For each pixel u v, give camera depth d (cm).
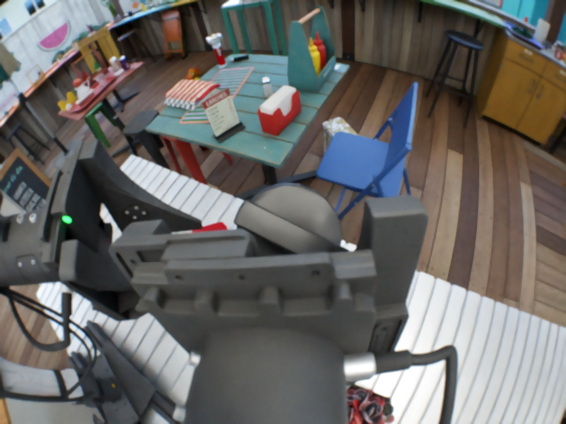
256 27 257.4
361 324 7.0
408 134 67.4
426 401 37.7
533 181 135.0
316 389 6.0
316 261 6.3
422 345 44.8
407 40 191.2
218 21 267.3
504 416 28.9
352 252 7.3
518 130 153.8
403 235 7.9
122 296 15.4
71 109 142.2
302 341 7.1
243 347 6.8
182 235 8.1
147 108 254.9
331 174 104.9
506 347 38.4
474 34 144.2
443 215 136.1
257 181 169.1
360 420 31.6
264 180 168.7
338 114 195.1
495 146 158.0
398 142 73.7
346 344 7.8
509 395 31.5
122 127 194.0
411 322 48.1
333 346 7.6
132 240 8.4
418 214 7.4
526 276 103.5
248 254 7.5
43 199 138.1
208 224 69.2
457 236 127.5
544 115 124.0
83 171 13.3
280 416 5.0
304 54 79.5
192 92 98.6
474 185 143.0
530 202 127.1
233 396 5.5
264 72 107.9
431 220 135.9
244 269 6.6
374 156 107.0
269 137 82.7
